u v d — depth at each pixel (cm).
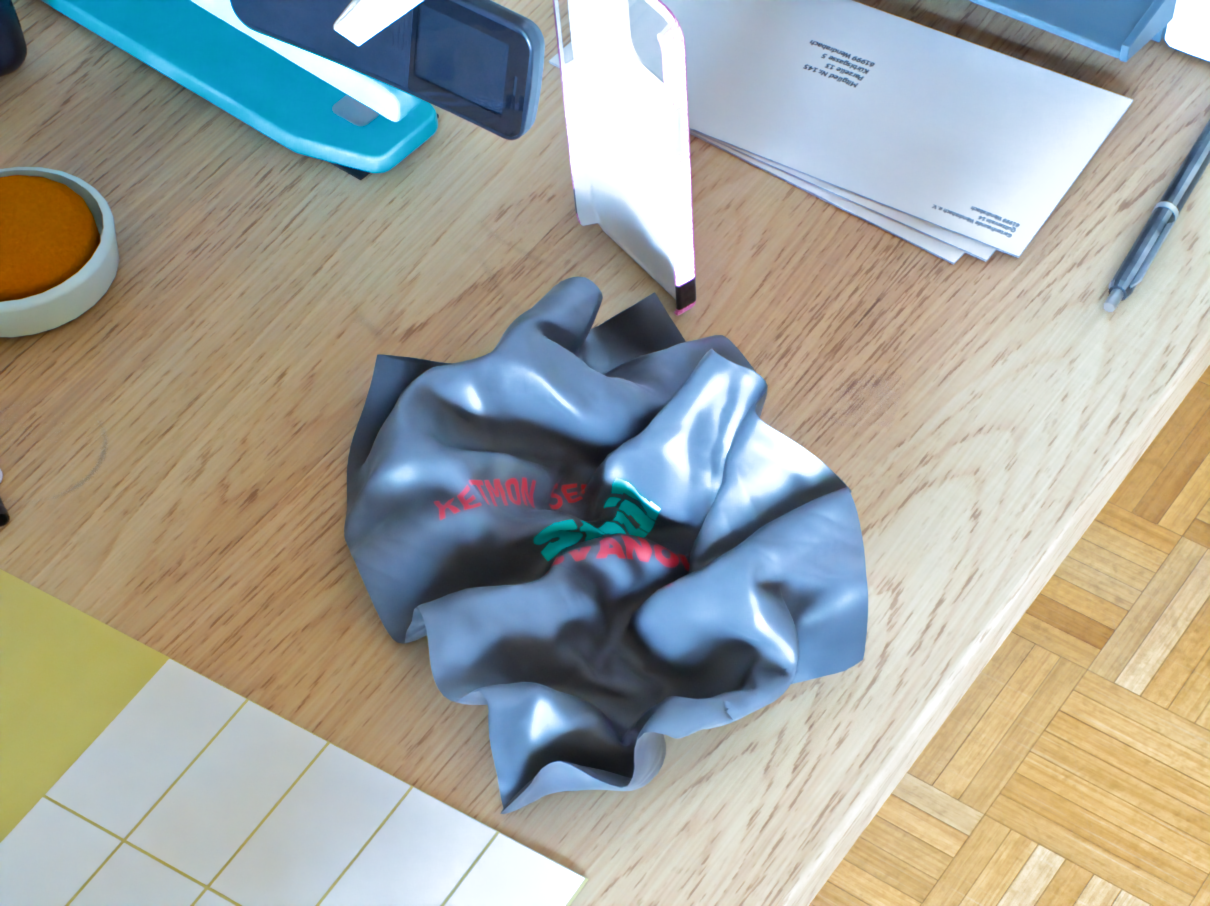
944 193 91.3
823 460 83.6
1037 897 155.8
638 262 89.9
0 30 95.6
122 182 93.9
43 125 96.1
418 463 79.0
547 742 74.4
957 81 95.3
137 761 76.6
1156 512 175.7
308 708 77.7
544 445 82.4
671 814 74.7
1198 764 161.8
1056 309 87.8
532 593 75.2
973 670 79.3
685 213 83.1
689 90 95.6
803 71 96.1
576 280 83.3
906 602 79.6
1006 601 79.5
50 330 89.0
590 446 82.2
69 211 89.0
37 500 83.8
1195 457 178.8
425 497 78.7
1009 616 80.1
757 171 93.0
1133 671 166.8
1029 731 163.9
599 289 83.8
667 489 79.2
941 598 79.6
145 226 92.3
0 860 74.5
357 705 77.7
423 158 94.2
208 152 94.8
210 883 73.7
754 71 96.2
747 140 93.7
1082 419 84.3
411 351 87.7
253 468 84.4
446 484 78.9
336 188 93.3
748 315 88.2
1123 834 158.5
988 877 156.8
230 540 82.3
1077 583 171.8
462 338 88.0
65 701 78.2
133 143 95.3
